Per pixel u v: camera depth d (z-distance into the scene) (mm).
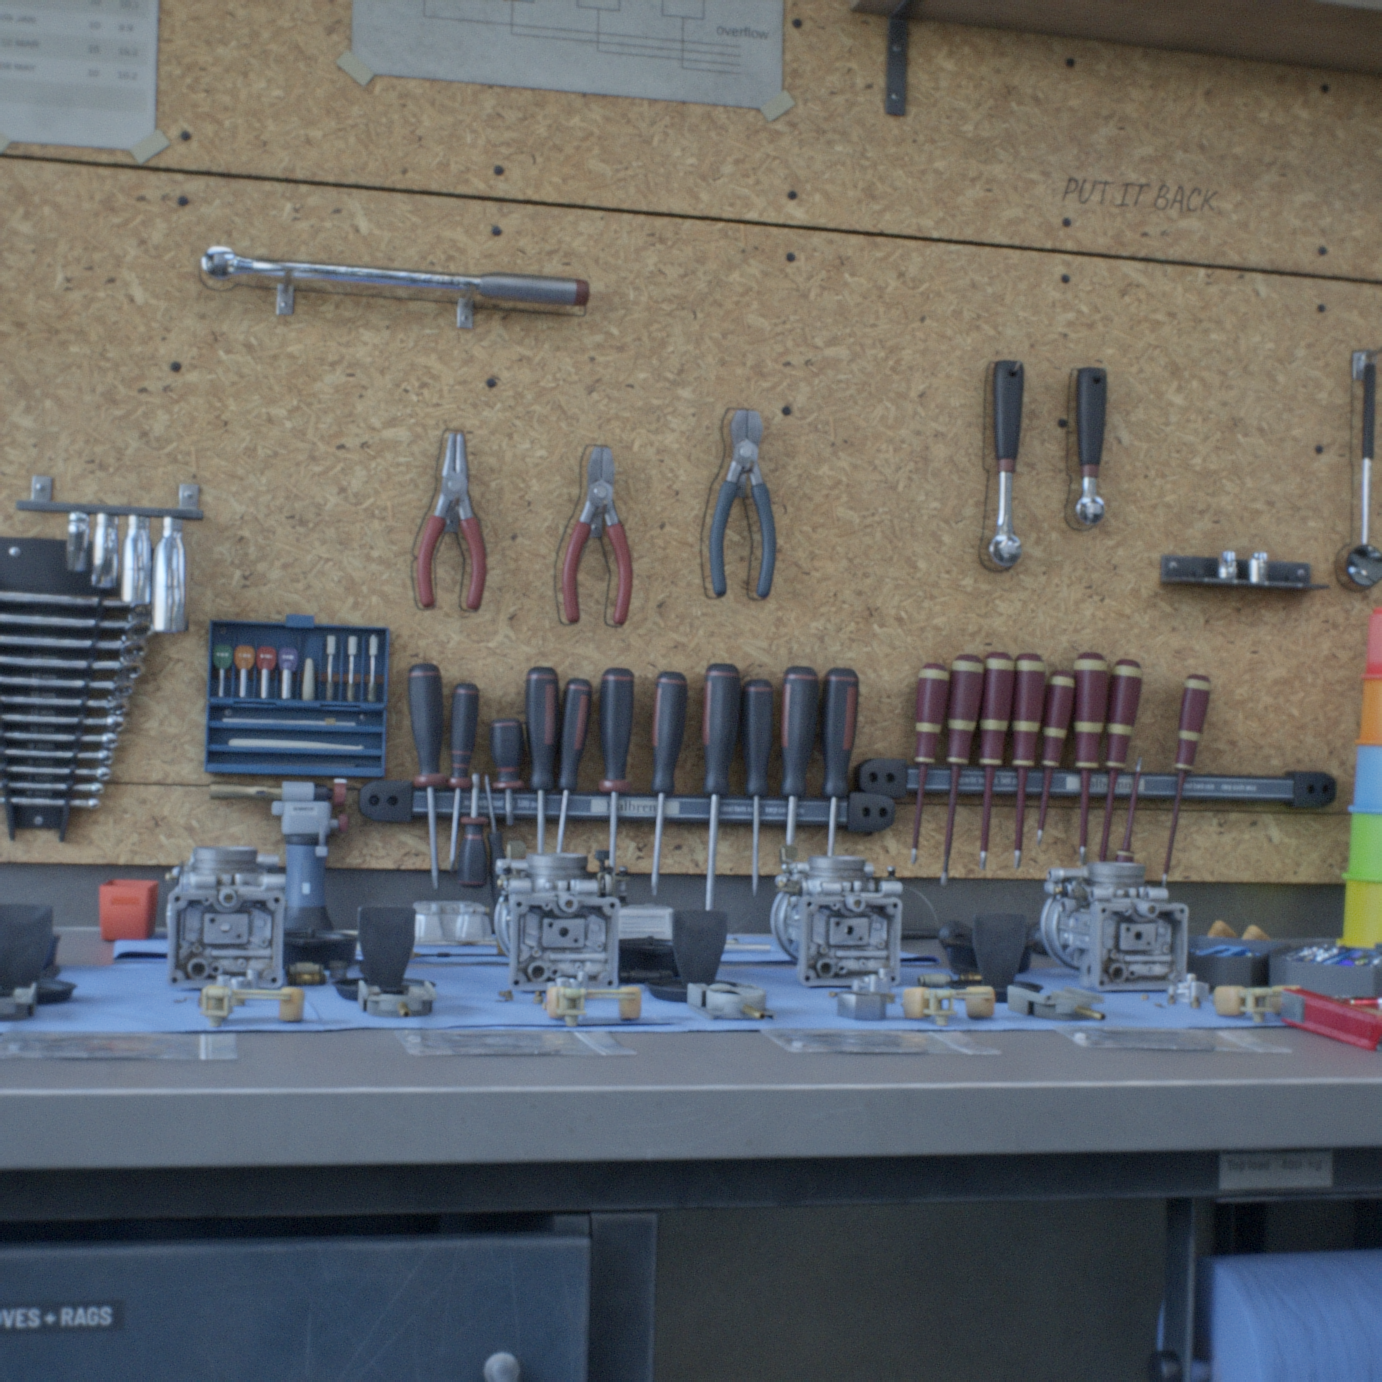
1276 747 2071
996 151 2015
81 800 1800
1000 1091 1099
